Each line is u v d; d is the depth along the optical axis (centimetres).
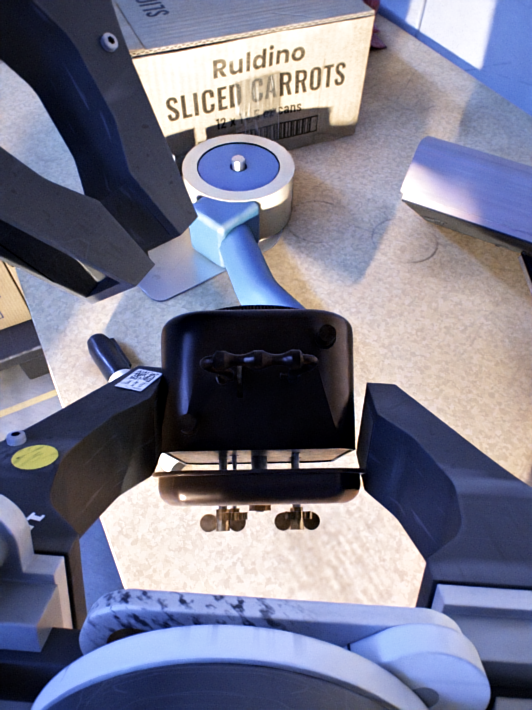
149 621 6.3
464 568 8.8
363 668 5.7
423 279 45.8
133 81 13.2
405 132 59.3
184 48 45.8
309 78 51.4
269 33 46.4
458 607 8.2
